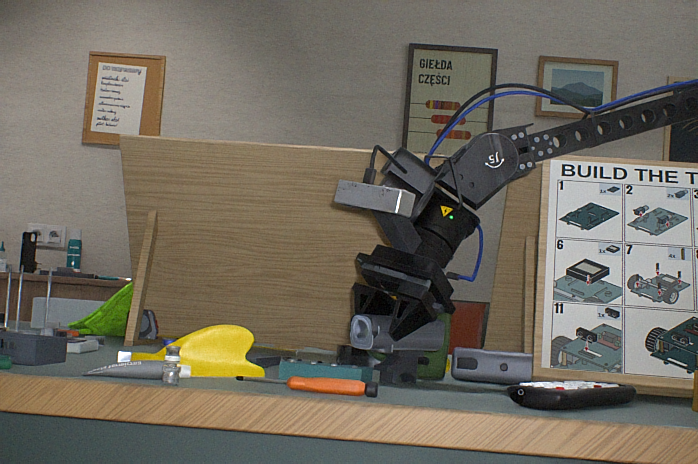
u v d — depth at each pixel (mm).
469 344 4204
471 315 4260
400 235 1307
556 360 1351
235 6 4741
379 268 1327
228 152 1642
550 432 1049
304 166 1637
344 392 1131
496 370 1421
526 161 1356
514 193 1623
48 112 4757
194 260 1732
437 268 1309
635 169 1496
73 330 1898
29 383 1074
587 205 1469
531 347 1592
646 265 1415
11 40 4779
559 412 1122
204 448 1112
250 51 4729
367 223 1668
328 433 1059
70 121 4751
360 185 1283
